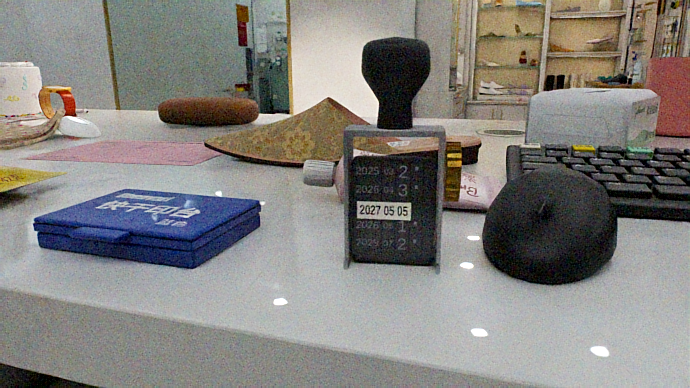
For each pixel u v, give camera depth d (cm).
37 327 20.6
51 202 33.3
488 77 542.1
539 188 24.2
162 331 18.4
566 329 17.0
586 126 46.1
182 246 22.0
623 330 16.9
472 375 14.8
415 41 19.5
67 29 454.3
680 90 58.0
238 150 46.2
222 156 49.7
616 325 17.3
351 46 375.0
